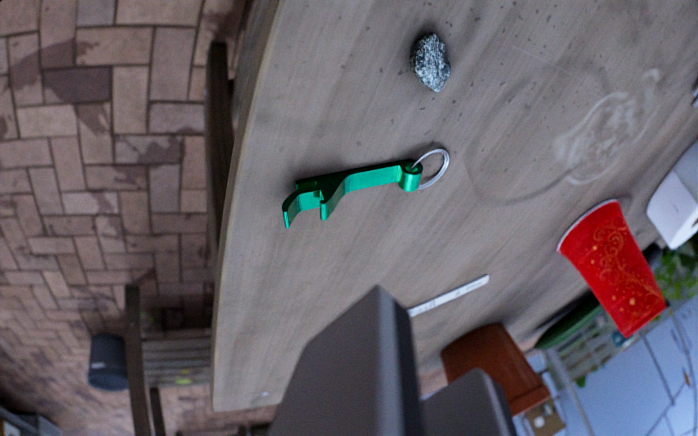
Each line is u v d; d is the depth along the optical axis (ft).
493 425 0.173
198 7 2.344
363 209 0.627
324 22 0.355
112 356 5.070
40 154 2.588
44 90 2.181
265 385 1.200
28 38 1.756
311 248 0.664
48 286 3.928
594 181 0.835
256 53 0.400
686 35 0.496
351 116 0.469
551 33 0.443
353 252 0.718
